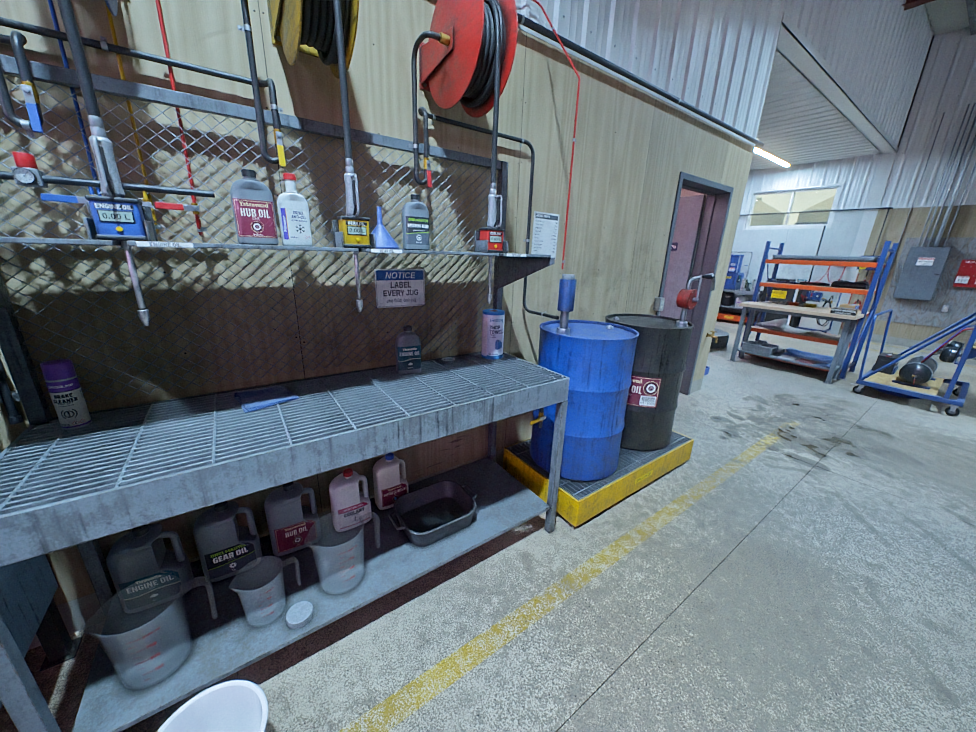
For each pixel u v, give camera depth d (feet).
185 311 4.413
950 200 20.845
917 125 21.414
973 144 19.710
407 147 5.155
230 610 4.363
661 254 10.076
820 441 10.287
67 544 2.704
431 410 4.453
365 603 4.549
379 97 5.026
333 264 5.035
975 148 19.890
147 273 4.126
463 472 7.275
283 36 3.979
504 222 6.426
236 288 4.462
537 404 5.417
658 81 8.281
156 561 4.257
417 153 5.086
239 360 4.878
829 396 13.830
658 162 8.947
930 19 19.153
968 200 20.339
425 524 5.842
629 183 8.525
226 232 4.443
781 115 17.515
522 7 5.925
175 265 4.248
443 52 4.698
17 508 2.572
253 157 4.405
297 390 4.842
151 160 3.909
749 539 6.563
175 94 3.695
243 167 4.375
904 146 21.946
